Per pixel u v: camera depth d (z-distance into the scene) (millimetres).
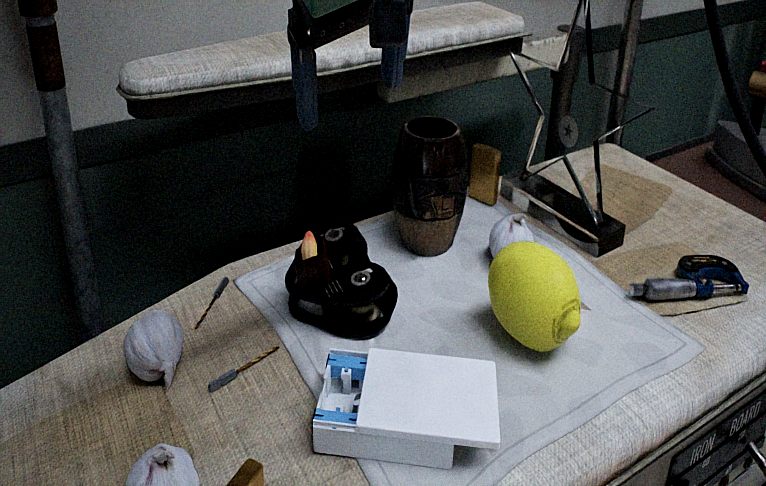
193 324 628
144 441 507
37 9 604
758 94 919
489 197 822
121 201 772
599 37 1121
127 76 625
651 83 1244
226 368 579
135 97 623
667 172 919
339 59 698
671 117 1315
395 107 941
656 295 657
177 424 522
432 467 491
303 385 563
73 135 672
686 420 559
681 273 690
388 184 980
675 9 1212
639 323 636
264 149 851
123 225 783
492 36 801
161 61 652
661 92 1270
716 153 988
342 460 497
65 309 777
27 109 686
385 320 615
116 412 532
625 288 684
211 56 668
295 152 877
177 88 634
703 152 1030
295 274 644
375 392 514
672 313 650
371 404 503
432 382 524
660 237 773
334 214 945
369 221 794
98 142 734
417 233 710
